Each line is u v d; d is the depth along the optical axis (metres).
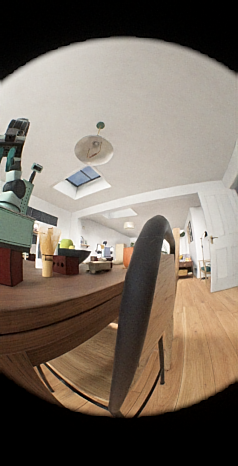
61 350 0.097
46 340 0.056
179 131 1.123
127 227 4.721
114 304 0.178
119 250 1.083
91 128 1.122
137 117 0.994
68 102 0.676
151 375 0.265
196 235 3.103
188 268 3.265
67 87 0.475
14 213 0.382
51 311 0.077
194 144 1.285
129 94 0.681
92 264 0.330
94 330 0.183
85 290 0.142
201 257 2.884
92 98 0.697
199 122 0.888
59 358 0.146
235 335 0.320
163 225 0.101
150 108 0.851
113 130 1.190
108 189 2.636
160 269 0.122
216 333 0.478
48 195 2.611
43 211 2.775
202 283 2.158
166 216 4.213
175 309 1.226
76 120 0.957
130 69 0.357
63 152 1.442
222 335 0.413
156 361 0.392
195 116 0.819
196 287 1.985
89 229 4.620
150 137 1.298
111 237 6.158
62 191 2.566
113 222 5.057
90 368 0.137
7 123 0.537
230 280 1.349
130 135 1.280
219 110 0.577
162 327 0.110
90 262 0.335
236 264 1.383
